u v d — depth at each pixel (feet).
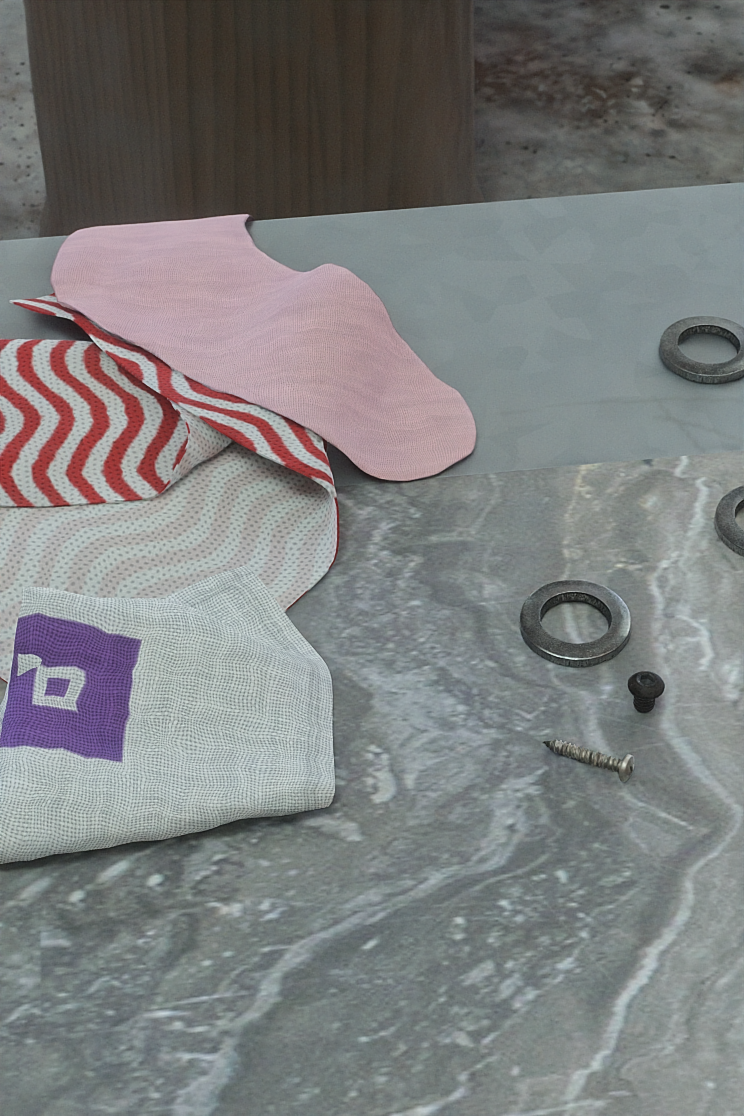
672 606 2.105
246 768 1.906
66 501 2.175
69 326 2.455
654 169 7.638
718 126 7.840
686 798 1.927
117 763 1.898
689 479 2.241
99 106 6.451
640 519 2.197
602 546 2.169
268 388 2.258
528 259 2.538
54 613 1.952
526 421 2.321
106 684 1.946
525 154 7.722
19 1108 1.704
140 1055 1.738
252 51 6.083
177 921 1.835
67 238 2.563
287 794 1.890
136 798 1.874
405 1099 1.705
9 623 2.077
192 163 6.361
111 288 2.457
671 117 7.888
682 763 1.957
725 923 1.826
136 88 6.266
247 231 2.587
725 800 1.925
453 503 2.219
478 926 1.827
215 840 1.899
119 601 1.988
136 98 6.293
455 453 2.269
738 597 2.113
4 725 1.921
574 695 2.020
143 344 2.340
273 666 1.983
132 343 2.367
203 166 6.364
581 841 1.893
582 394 2.353
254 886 1.862
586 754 1.947
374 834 1.902
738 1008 1.764
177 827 1.872
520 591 2.123
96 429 2.254
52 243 2.574
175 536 2.164
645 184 7.572
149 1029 1.756
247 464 2.243
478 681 2.035
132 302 2.433
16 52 8.289
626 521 2.196
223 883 1.864
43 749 1.895
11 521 2.151
